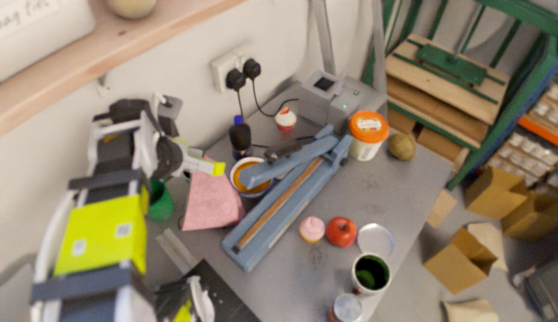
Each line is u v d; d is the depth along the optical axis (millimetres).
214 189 670
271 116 975
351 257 694
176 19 360
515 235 1619
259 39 858
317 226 686
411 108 1701
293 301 629
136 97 626
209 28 689
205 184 664
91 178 297
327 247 709
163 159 456
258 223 665
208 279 597
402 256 695
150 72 622
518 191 1580
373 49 1628
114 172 307
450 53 1725
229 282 652
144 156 353
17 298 597
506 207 1592
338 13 1163
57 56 310
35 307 188
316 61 1229
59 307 195
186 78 713
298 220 753
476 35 1768
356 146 837
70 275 218
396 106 1752
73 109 522
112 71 550
